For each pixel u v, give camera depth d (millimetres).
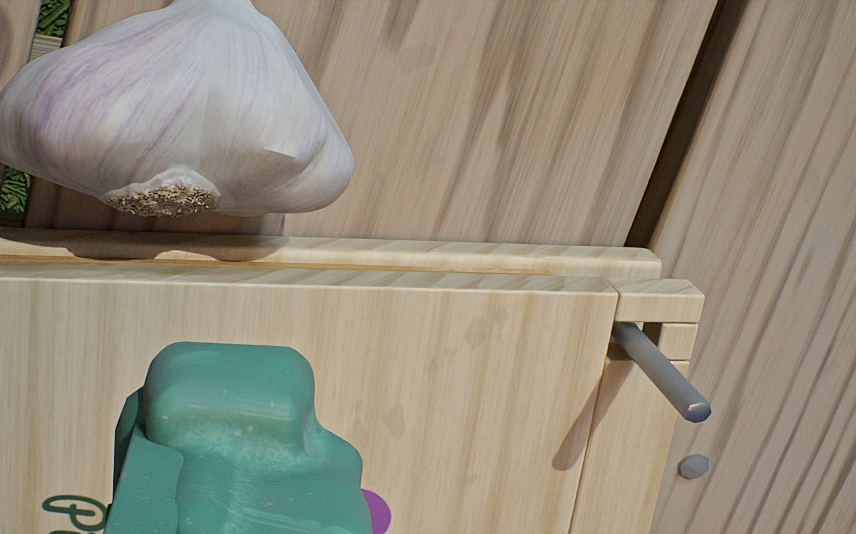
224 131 290
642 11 348
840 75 364
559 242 370
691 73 374
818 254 385
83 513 331
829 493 419
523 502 352
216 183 300
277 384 141
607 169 364
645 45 351
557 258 355
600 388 343
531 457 347
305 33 336
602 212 368
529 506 353
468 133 353
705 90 364
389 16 337
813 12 355
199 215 350
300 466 140
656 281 343
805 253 384
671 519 413
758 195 374
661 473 355
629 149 362
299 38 336
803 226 380
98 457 326
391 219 359
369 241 351
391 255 346
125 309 312
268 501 132
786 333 393
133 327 314
